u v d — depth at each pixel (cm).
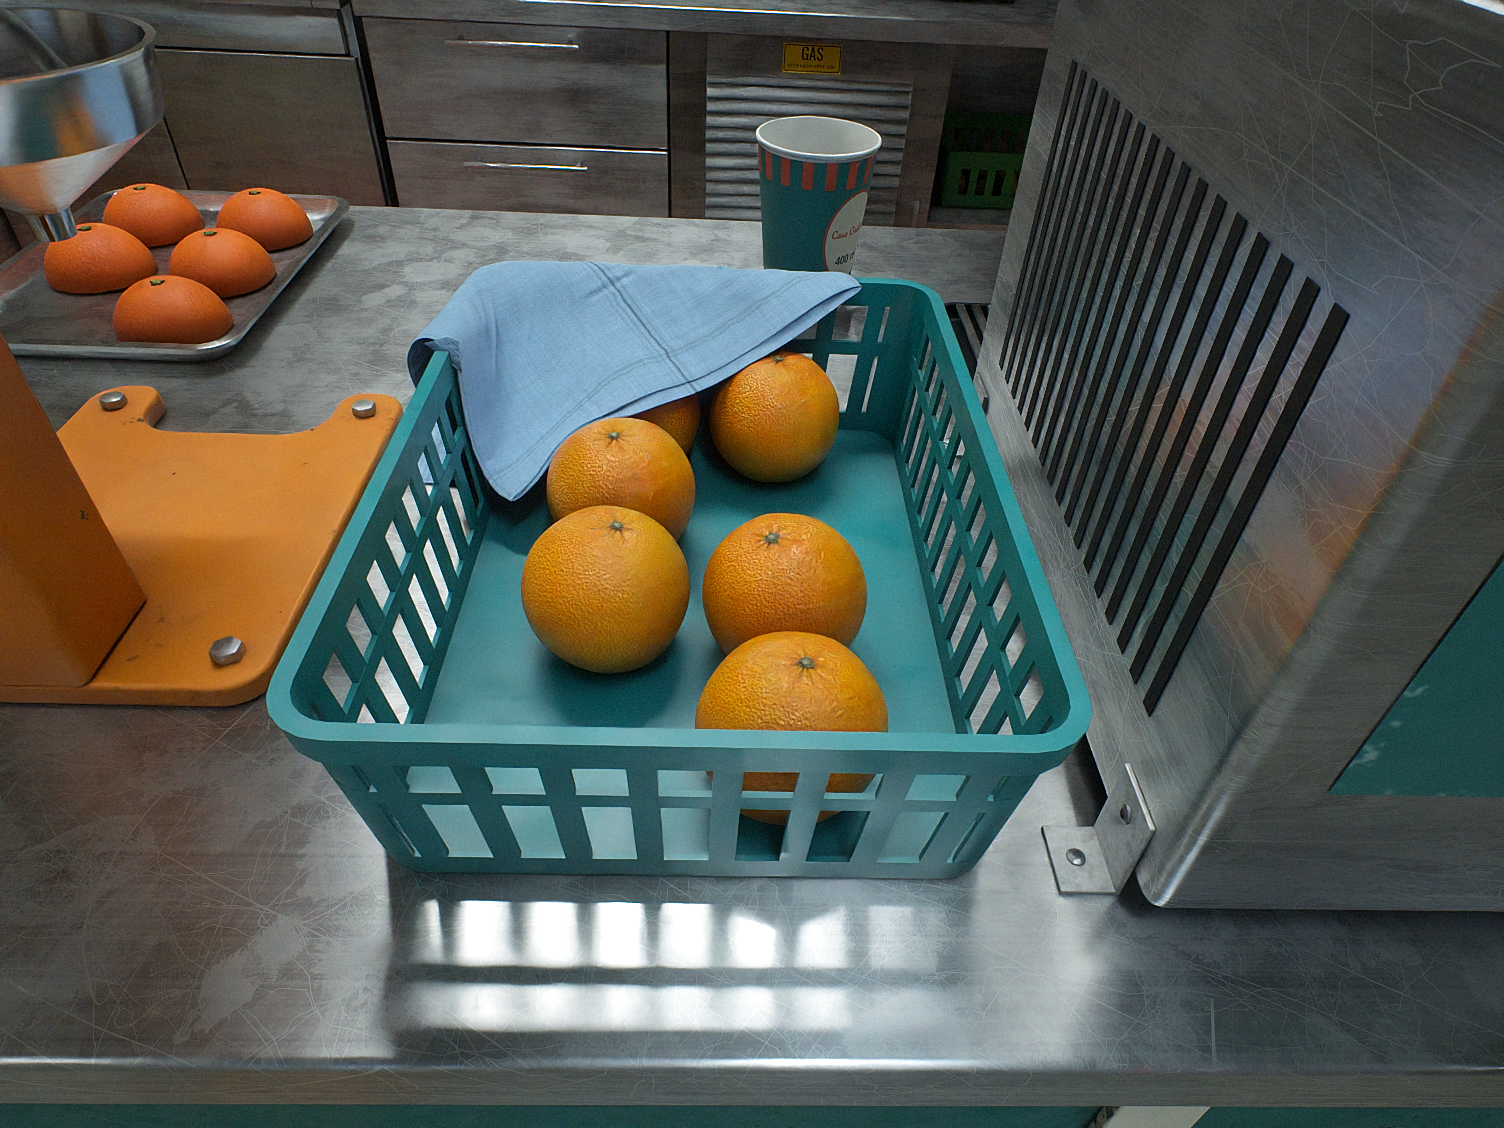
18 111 33.7
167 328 63.5
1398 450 22.3
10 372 35.5
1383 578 23.9
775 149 65.5
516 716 41.7
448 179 189.8
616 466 45.2
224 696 41.3
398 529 39.9
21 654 39.3
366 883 35.8
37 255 72.6
